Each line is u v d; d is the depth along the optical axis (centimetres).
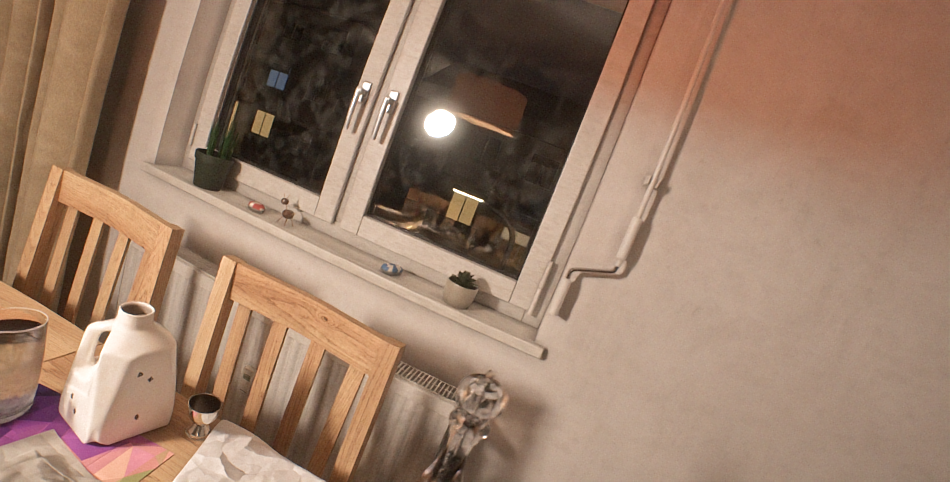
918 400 99.3
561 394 118.2
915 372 99.0
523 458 121.9
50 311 72.1
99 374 50.1
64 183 91.5
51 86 115.8
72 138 122.7
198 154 132.4
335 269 128.9
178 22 134.5
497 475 124.0
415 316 124.9
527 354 119.2
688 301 109.5
